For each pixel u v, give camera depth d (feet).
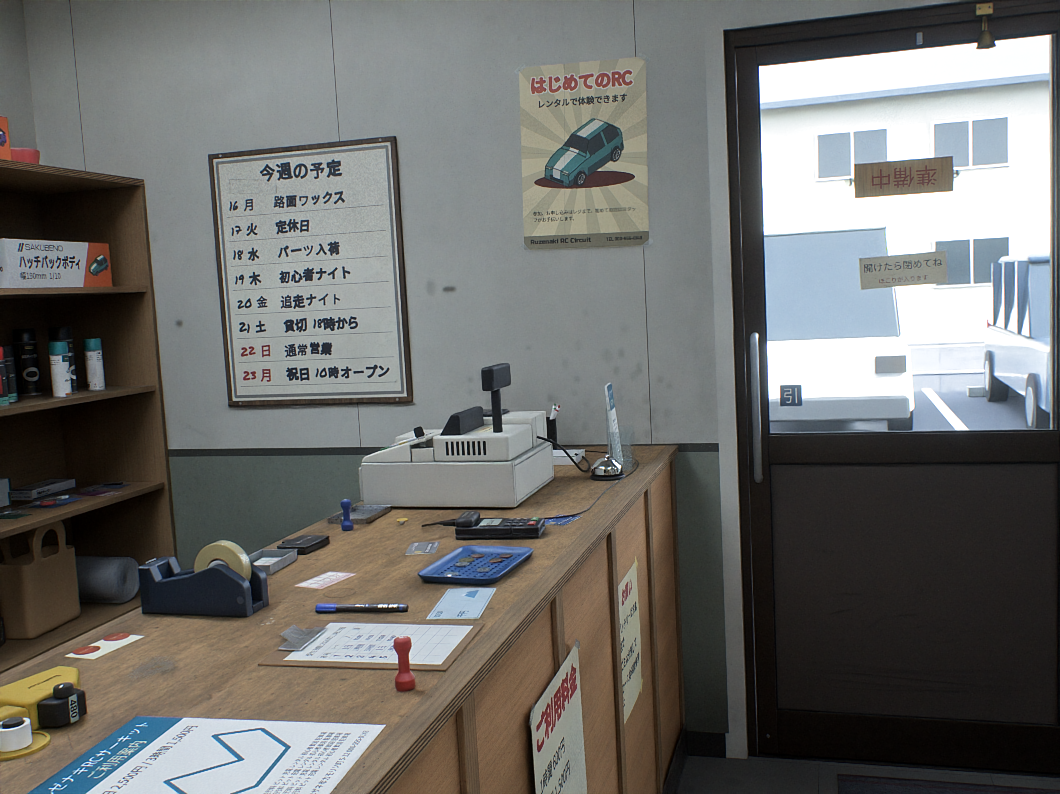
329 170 10.422
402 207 10.290
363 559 6.086
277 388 10.850
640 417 9.872
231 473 11.151
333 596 5.349
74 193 11.219
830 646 9.760
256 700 3.988
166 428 11.310
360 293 10.477
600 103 9.644
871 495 9.509
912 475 9.392
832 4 9.012
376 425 10.627
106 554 11.623
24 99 11.204
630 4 9.476
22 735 3.634
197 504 11.309
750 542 9.800
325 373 10.681
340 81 10.322
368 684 4.093
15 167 9.285
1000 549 9.259
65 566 10.370
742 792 9.316
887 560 9.534
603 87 9.621
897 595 9.544
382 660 4.323
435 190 10.178
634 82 9.539
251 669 4.333
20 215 11.068
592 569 6.511
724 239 9.479
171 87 10.838
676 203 9.561
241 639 4.733
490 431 7.482
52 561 10.180
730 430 9.655
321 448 10.825
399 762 3.425
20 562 10.207
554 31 9.691
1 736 3.610
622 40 9.531
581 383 9.992
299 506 10.971
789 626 9.844
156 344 11.172
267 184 10.624
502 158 9.960
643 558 8.256
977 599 9.358
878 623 9.618
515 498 7.238
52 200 11.304
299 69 10.426
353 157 10.337
